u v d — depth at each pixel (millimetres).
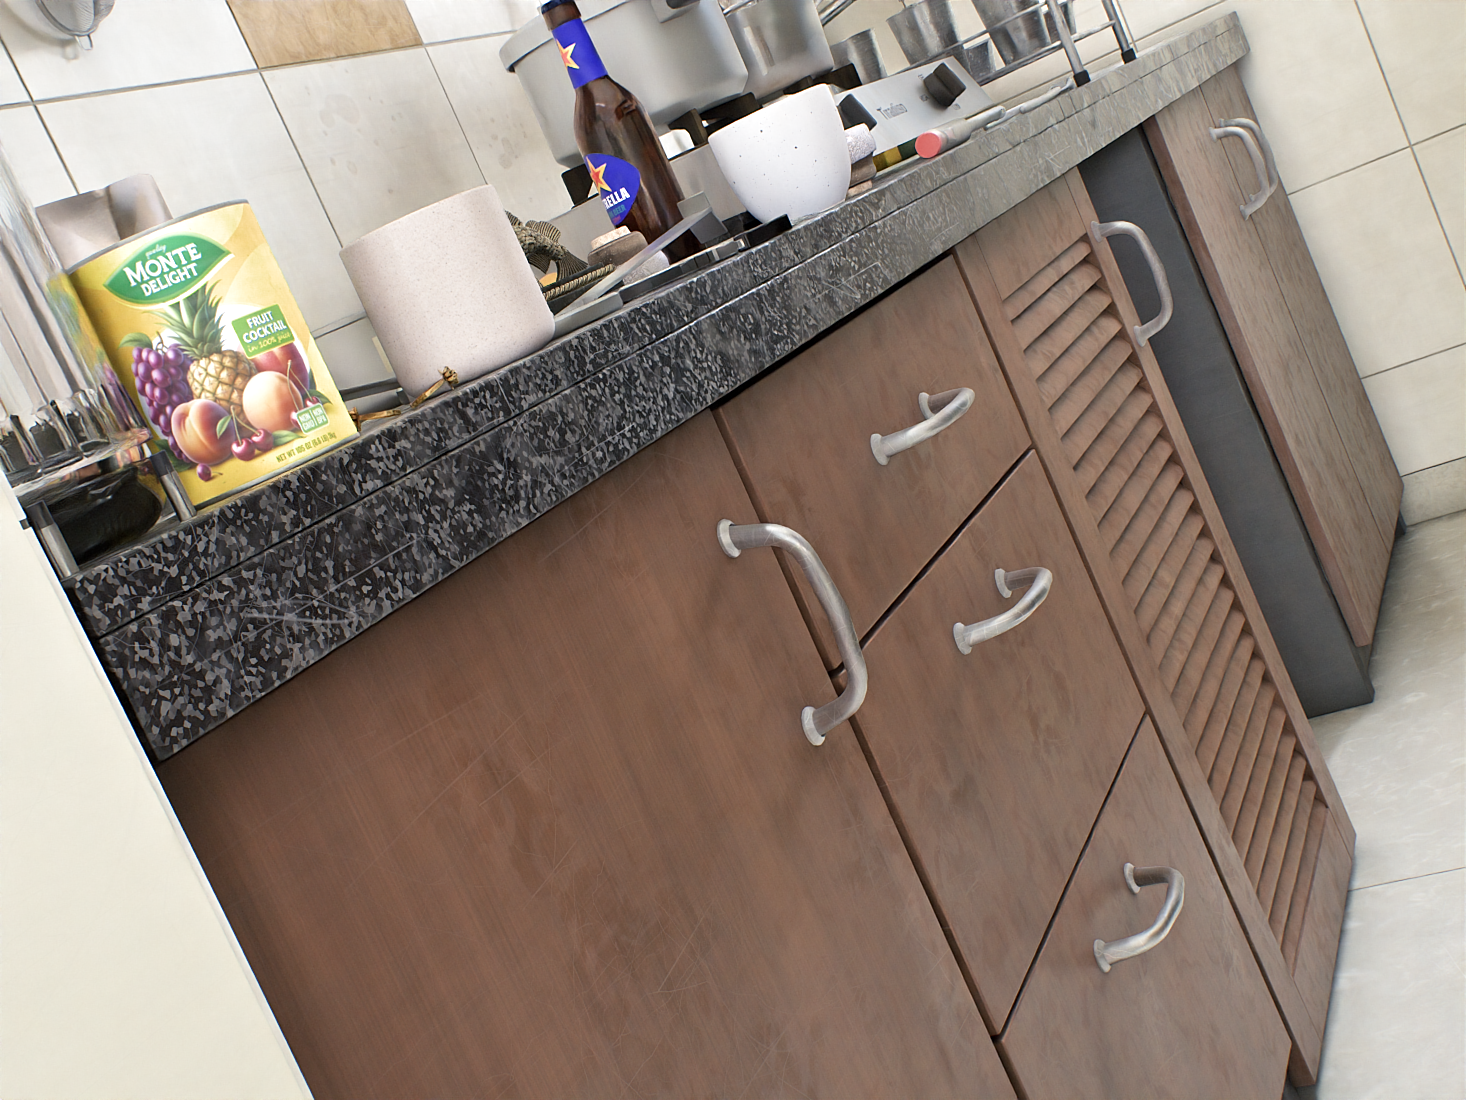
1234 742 1713
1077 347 1713
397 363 900
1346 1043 1648
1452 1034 1598
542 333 902
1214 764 1658
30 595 561
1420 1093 1538
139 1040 545
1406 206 2840
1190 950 1420
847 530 1138
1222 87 2704
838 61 2203
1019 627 1334
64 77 1546
